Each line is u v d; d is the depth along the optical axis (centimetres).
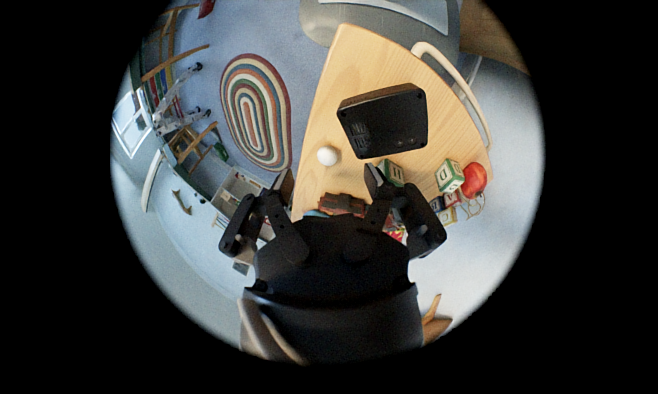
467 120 7.4
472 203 15.4
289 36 40.7
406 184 8.1
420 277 16.3
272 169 133.5
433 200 19.3
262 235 135.5
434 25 7.7
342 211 23.2
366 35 6.7
